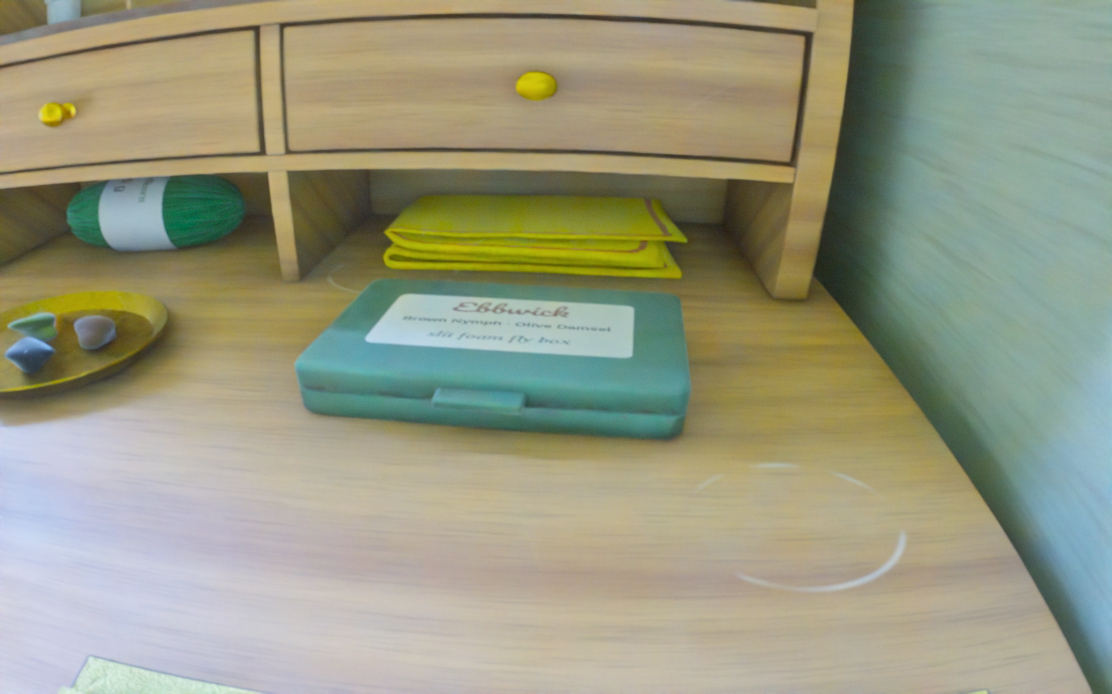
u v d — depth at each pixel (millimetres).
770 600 169
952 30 261
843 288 424
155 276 384
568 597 171
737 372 290
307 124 321
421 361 242
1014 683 130
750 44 291
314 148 329
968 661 140
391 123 321
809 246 348
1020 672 133
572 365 242
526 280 383
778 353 308
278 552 182
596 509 207
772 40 289
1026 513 213
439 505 206
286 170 338
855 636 154
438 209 431
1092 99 176
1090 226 188
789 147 320
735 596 171
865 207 388
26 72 297
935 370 300
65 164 332
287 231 357
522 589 174
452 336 261
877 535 192
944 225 294
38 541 171
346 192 440
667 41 293
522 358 246
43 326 288
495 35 294
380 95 312
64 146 325
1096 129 178
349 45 297
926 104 300
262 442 233
